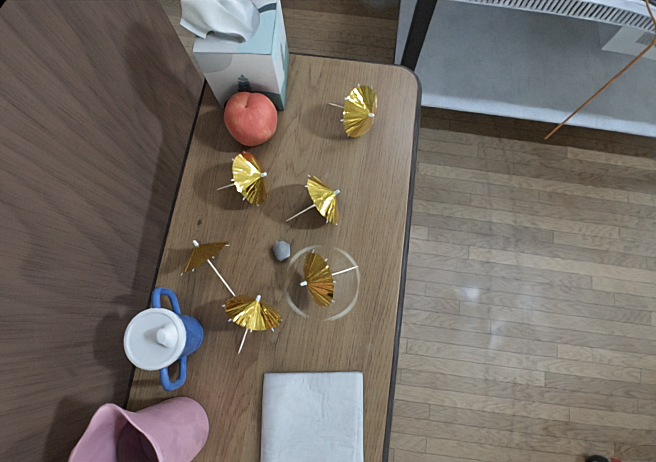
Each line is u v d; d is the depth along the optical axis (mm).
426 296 1304
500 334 1272
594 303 1296
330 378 481
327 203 484
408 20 1302
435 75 1248
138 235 585
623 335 1269
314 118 576
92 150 469
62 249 415
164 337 389
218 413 476
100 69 483
